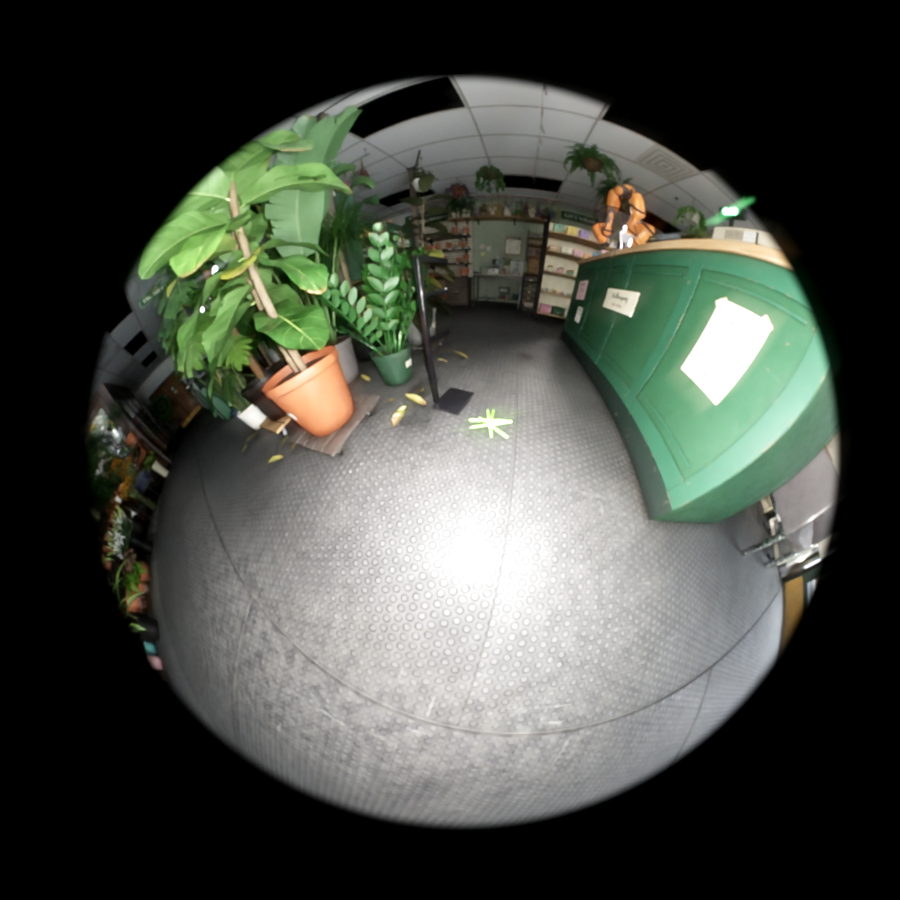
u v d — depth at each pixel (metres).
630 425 0.581
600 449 0.597
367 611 0.297
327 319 0.666
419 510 0.477
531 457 0.584
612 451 0.589
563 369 1.047
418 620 0.296
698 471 0.235
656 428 0.426
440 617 0.303
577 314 1.152
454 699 0.164
